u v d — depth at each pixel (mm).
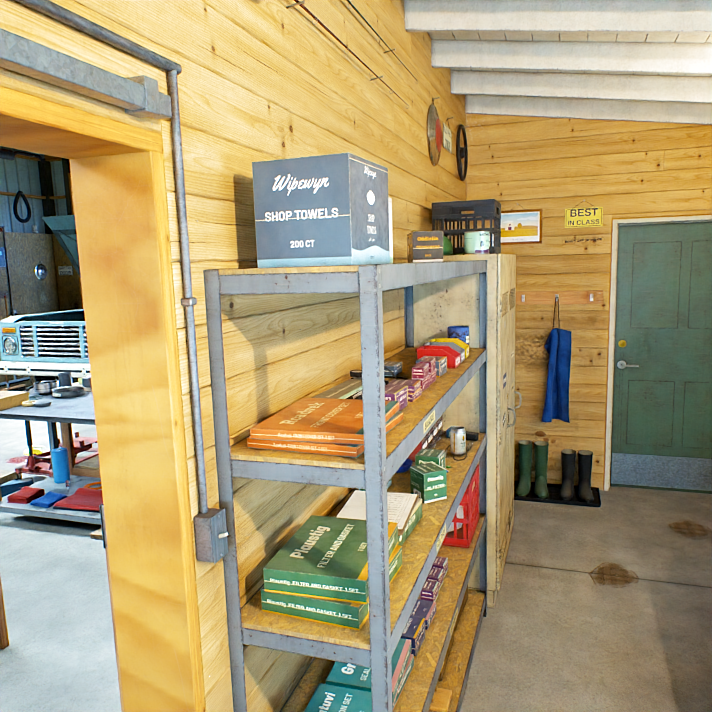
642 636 2967
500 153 4676
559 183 4579
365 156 2434
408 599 1574
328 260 1386
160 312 1244
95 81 987
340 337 2208
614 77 3788
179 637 1360
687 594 3320
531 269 4736
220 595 1468
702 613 3141
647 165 4380
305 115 1879
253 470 1412
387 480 1365
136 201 1222
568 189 4566
